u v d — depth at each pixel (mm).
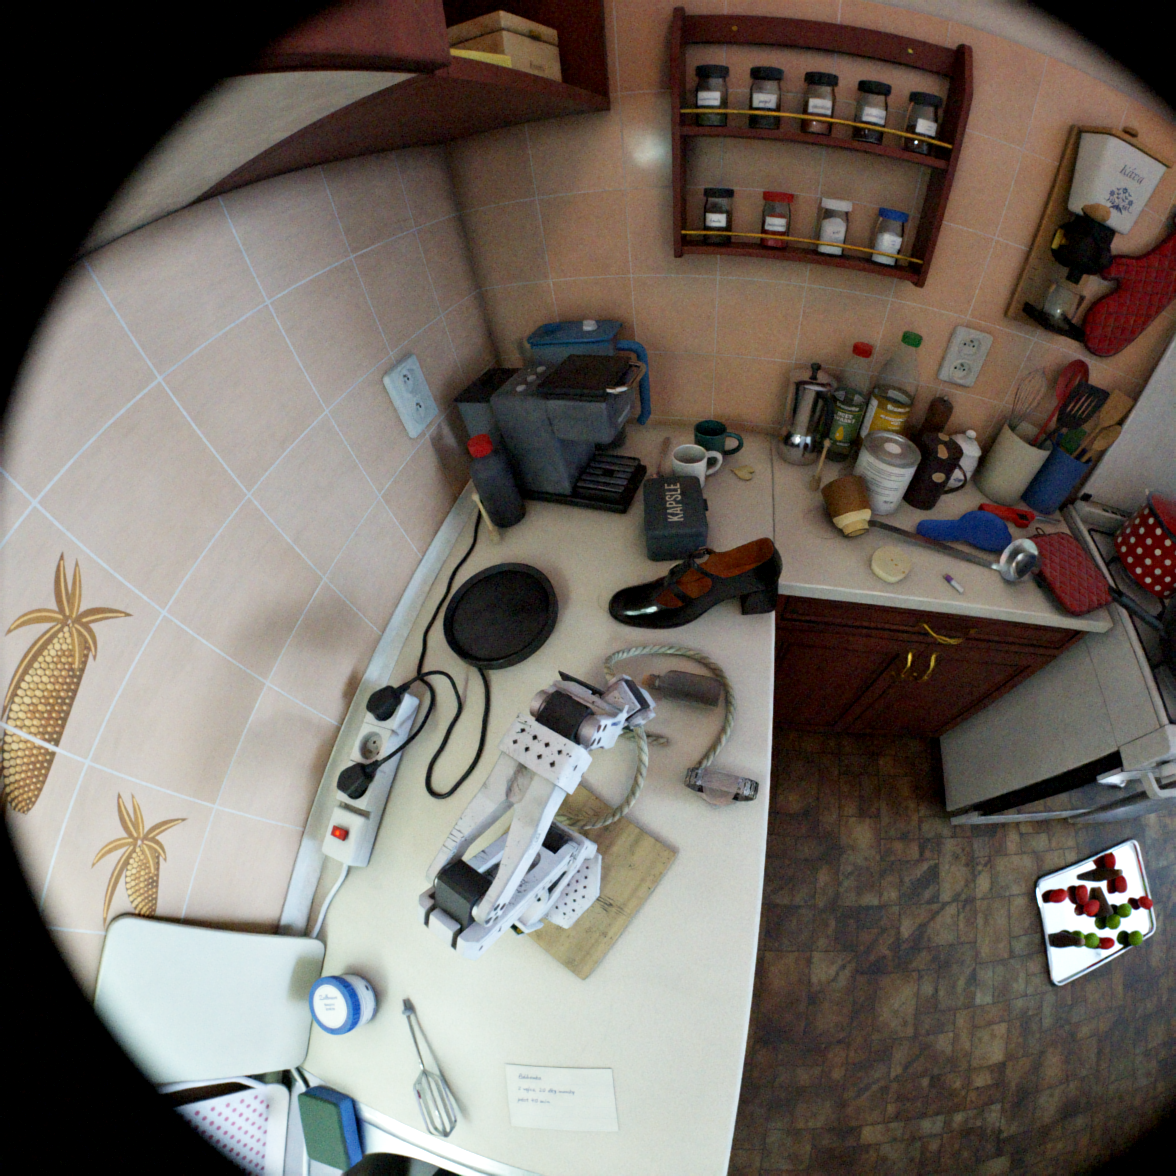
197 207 156
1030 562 631
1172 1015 625
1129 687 557
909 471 649
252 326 268
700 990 359
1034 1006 797
